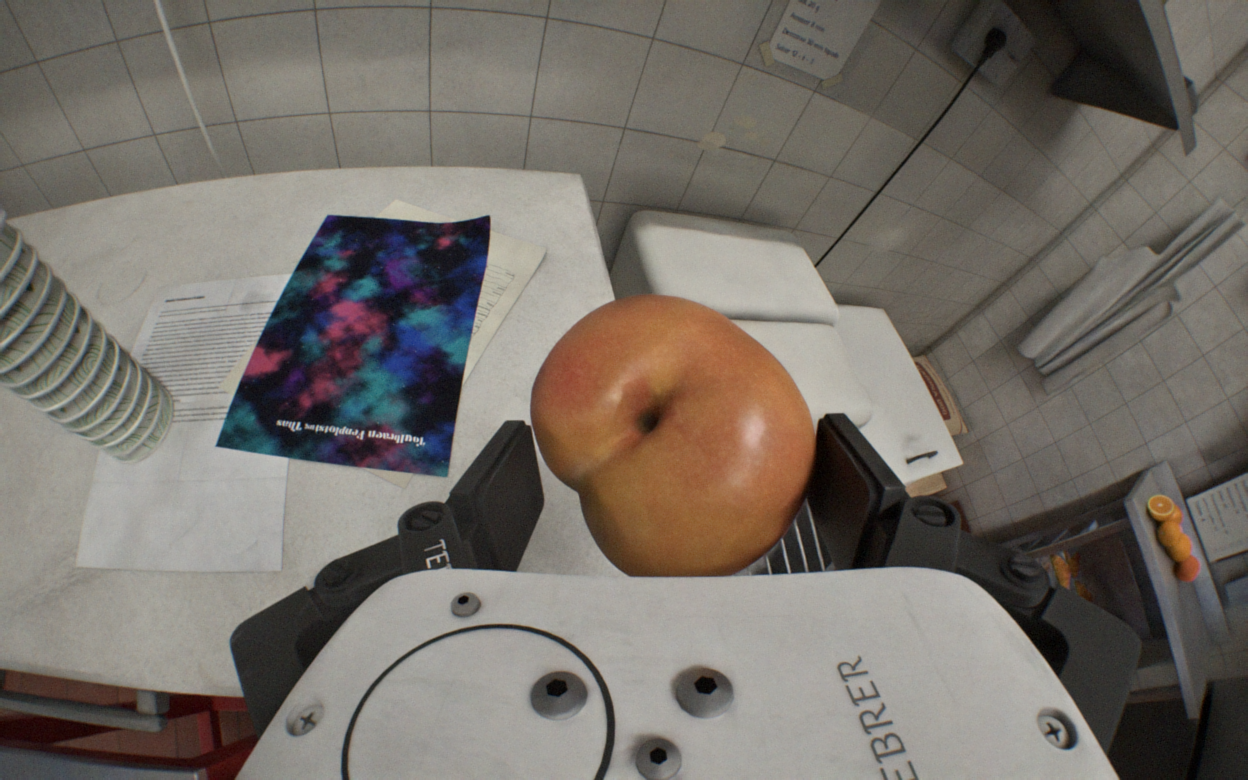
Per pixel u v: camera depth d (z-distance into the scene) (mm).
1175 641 461
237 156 443
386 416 319
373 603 51
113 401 186
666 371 105
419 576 57
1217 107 436
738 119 616
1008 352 1291
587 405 107
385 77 438
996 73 499
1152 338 773
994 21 411
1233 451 532
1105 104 456
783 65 534
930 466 910
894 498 76
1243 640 413
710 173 711
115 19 206
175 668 172
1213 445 591
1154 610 698
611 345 108
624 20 450
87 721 126
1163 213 679
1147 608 722
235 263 343
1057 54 475
